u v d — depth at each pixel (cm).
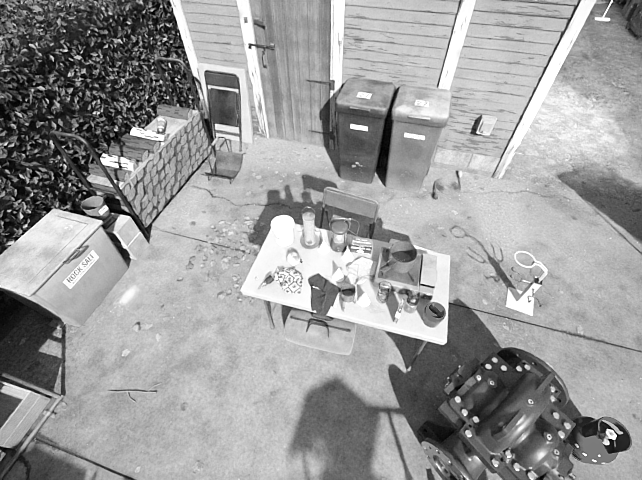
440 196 349.5
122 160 282.7
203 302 272.0
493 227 321.0
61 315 240.7
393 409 219.6
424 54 298.1
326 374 234.4
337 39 308.2
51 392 219.7
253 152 402.1
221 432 212.1
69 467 201.0
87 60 280.6
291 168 381.8
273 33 323.7
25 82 235.9
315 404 222.1
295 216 333.1
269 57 343.0
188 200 349.5
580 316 260.7
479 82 302.2
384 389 227.7
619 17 685.8
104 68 299.8
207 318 262.9
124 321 261.9
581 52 577.5
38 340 252.6
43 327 259.4
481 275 286.0
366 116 295.1
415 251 187.6
